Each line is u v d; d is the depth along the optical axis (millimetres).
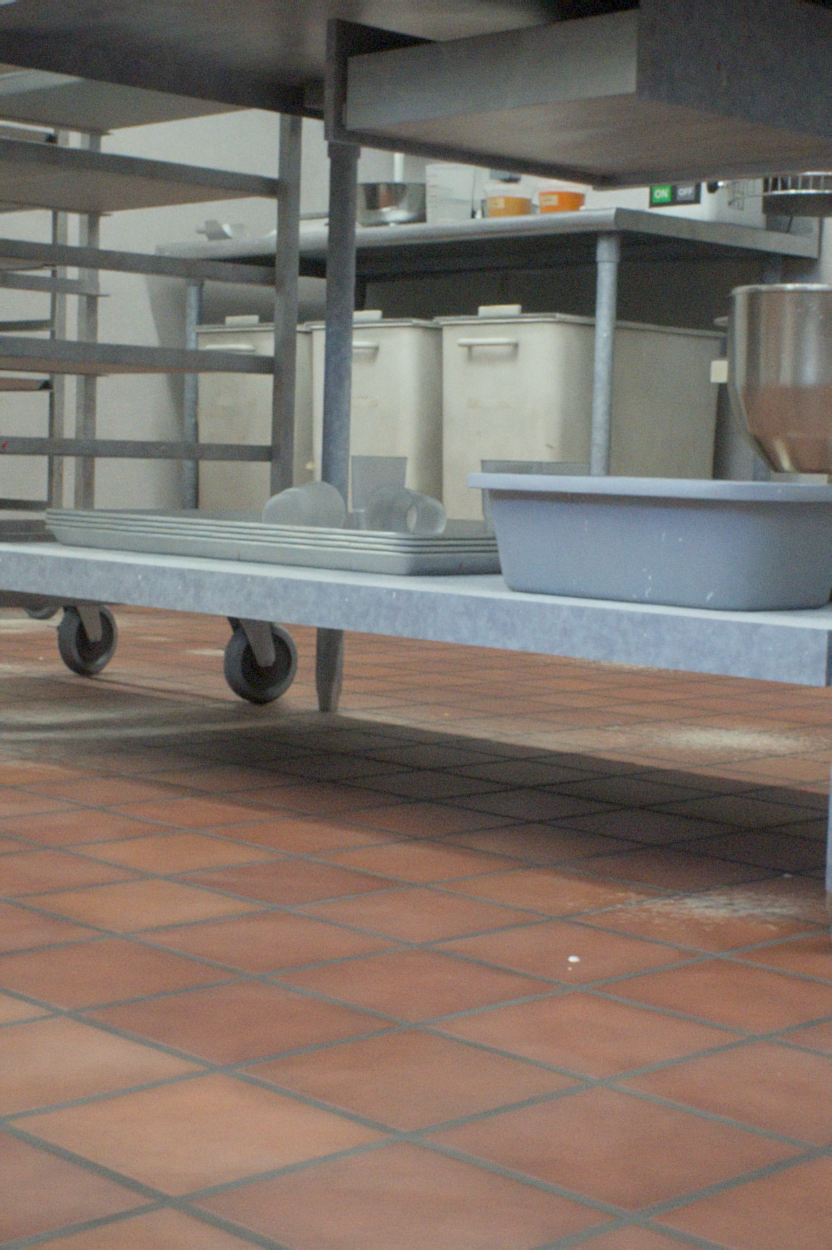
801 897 1849
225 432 5285
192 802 2247
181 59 2857
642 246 5069
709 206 4676
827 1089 1278
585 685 3552
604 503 1873
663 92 2090
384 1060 1310
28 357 2806
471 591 1970
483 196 5625
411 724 2961
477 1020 1410
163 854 1954
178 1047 1324
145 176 2914
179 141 5565
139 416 5545
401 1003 1448
